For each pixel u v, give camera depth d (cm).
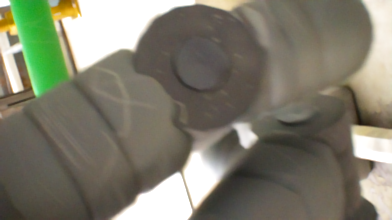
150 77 8.2
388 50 30.6
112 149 7.8
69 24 101.5
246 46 8.6
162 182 8.5
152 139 8.0
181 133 8.2
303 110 10.5
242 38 8.6
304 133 9.9
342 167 10.1
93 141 7.8
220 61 8.4
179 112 8.2
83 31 93.3
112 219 8.4
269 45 8.8
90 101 8.0
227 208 8.5
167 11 8.5
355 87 34.2
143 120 8.0
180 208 72.9
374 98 32.9
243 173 9.2
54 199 7.6
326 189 9.4
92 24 86.6
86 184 7.7
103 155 7.8
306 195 8.9
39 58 26.9
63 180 7.6
